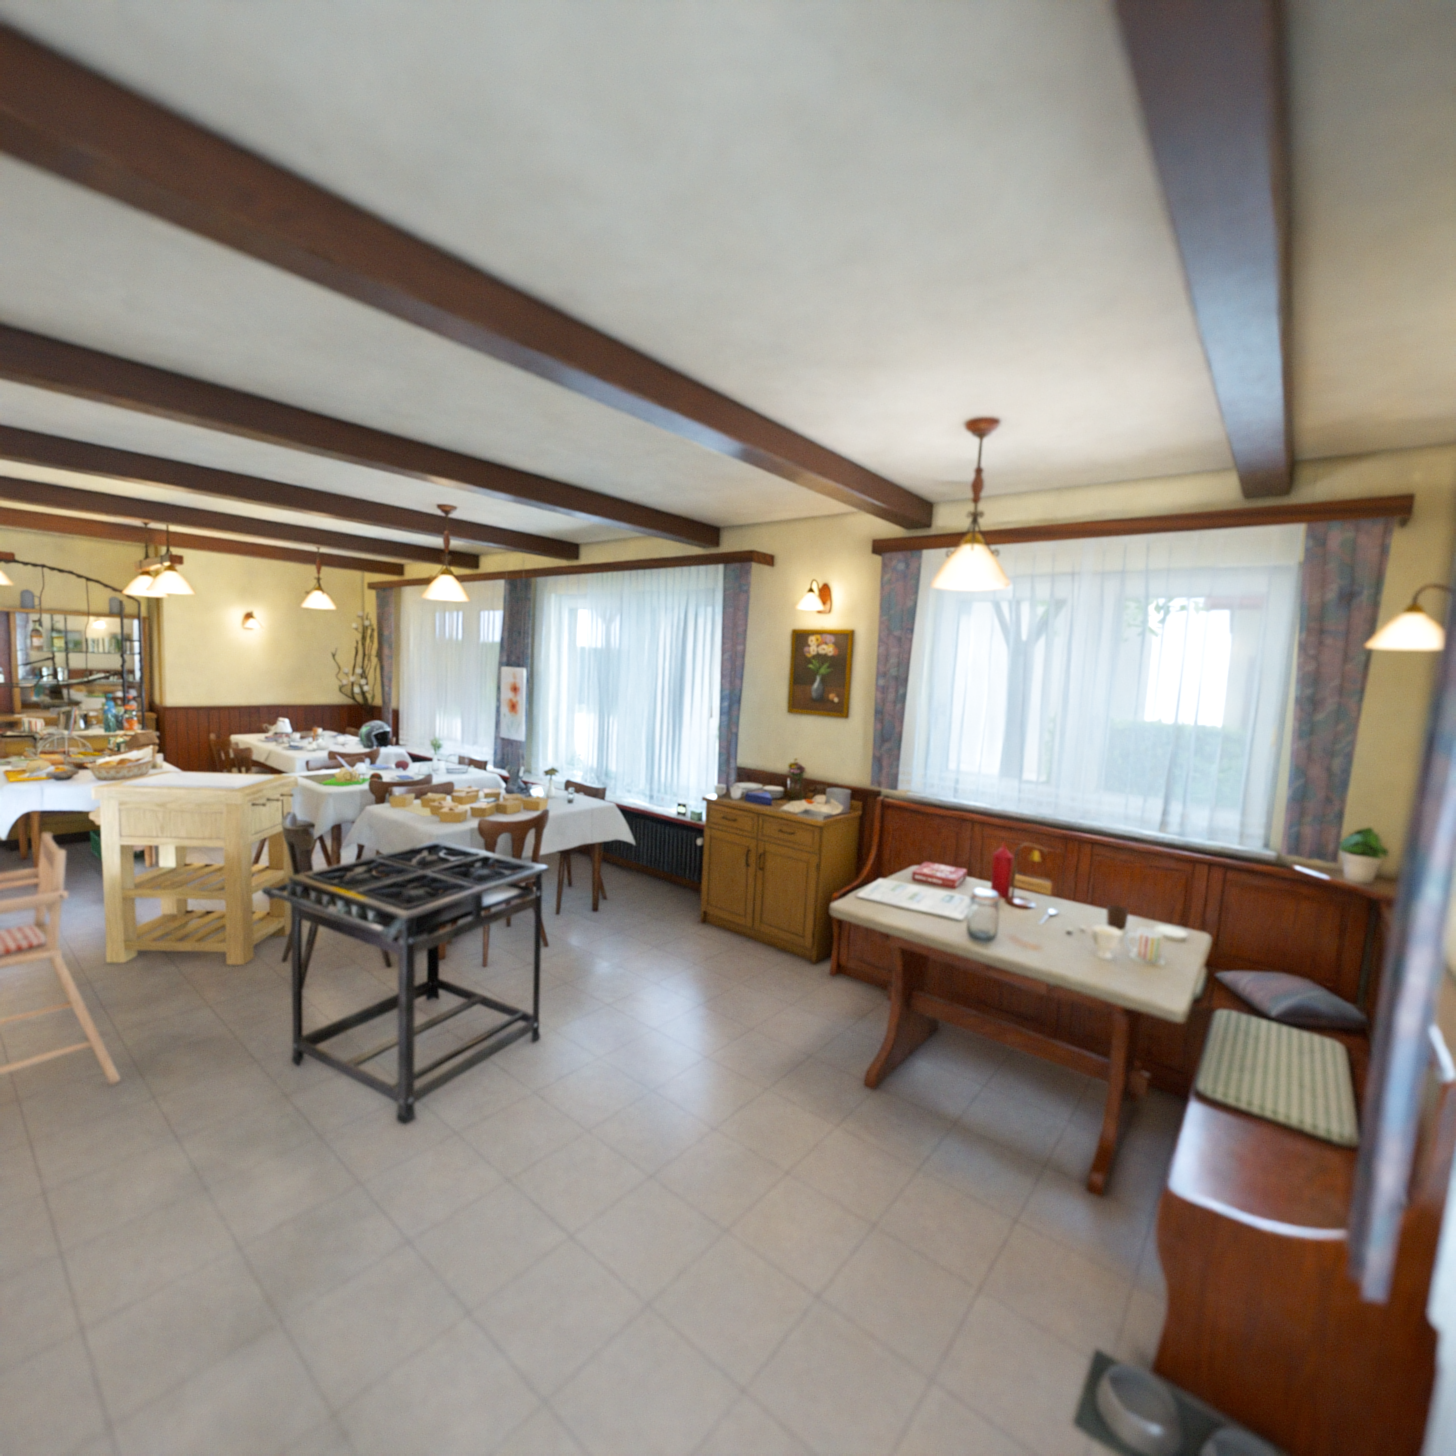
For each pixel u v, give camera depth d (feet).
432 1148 7.869
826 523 14.420
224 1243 6.501
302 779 16.281
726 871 14.447
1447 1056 4.823
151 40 3.707
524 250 5.471
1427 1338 4.630
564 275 5.803
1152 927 9.039
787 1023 11.001
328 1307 5.922
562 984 11.944
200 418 8.593
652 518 14.542
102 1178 7.207
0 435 10.818
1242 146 3.486
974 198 4.627
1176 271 5.334
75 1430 4.919
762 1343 5.790
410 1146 7.884
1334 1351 4.941
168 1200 6.966
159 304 6.651
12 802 14.175
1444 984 6.033
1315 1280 4.991
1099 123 3.955
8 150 3.947
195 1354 5.481
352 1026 9.965
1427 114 3.787
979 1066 10.050
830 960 13.454
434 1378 5.387
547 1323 5.874
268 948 12.795
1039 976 7.614
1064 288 5.640
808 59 3.630
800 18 3.403
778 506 13.826
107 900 11.850
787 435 9.225
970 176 4.425
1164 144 3.497
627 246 5.352
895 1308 6.167
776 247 5.274
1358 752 9.335
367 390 8.626
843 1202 7.364
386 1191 7.215
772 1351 5.727
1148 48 2.973
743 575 15.081
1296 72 3.568
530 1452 4.919
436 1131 8.150
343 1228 6.732
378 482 13.425
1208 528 9.639
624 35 3.542
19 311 6.938
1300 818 9.307
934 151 4.227
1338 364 6.718
